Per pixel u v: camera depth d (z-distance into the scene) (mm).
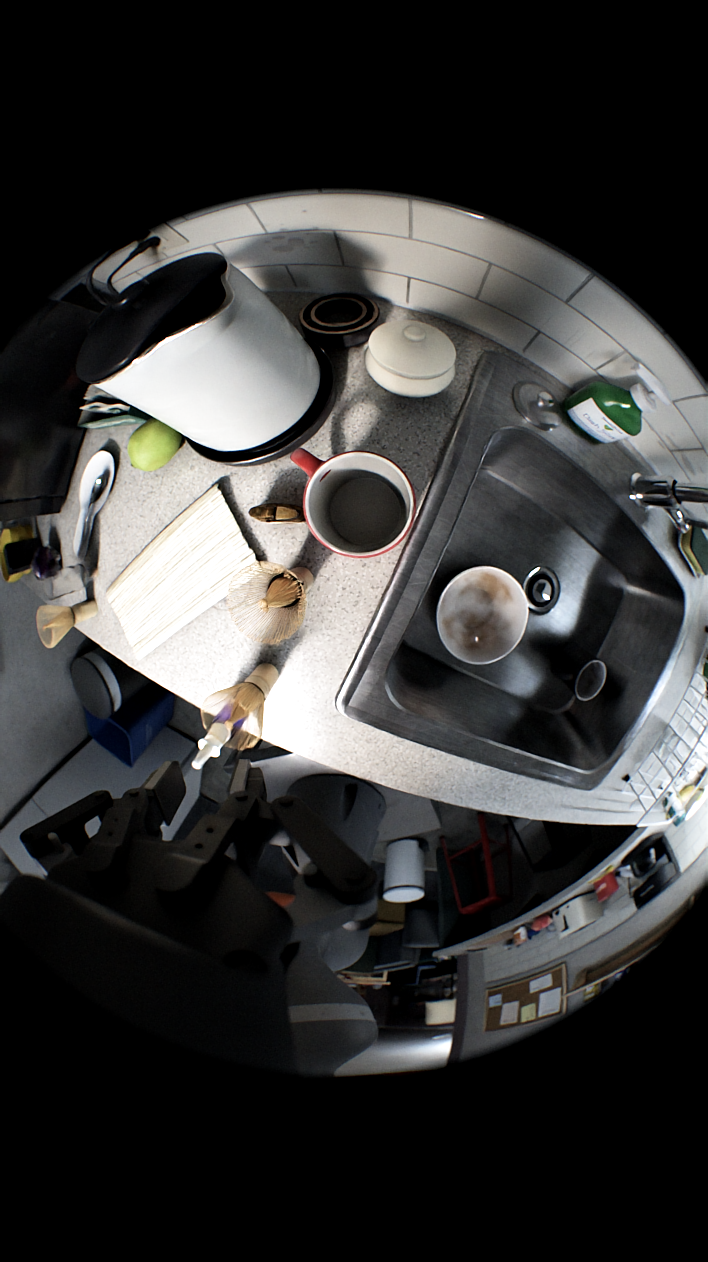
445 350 163
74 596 382
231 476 295
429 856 1767
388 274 131
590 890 559
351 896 57
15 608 590
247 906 51
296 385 190
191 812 1964
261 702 315
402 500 246
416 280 130
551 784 370
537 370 193
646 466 193
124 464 300
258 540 316
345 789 614
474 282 99
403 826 664
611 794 368
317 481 209
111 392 103
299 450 208
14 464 169
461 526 443
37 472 225
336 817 537
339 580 318
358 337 207
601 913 403
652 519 216
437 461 264
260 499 301
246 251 89
